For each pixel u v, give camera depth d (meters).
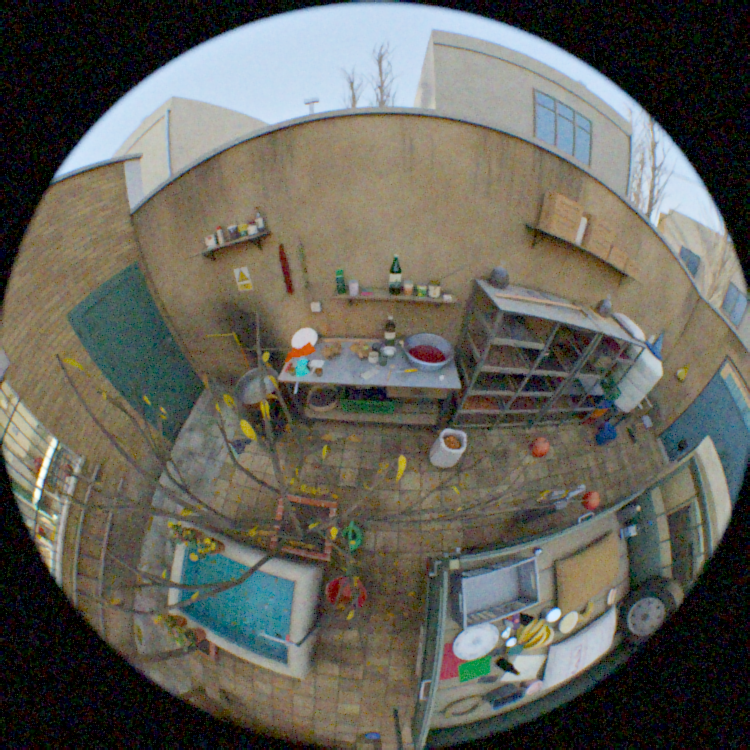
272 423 2.326
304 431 2.268
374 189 1.082
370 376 1.692
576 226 0.840
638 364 1.326
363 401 2.034
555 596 0.497
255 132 0.627
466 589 0.698
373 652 0.697
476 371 1.557
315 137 0.760
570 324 1.122
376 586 1.187
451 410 2.453
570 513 1.377
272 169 0.914
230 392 2.651
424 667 0.322
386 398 2.151
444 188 1.027
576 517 1.321
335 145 0.823
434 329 1.932
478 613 0.561
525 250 1.247
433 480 1.877
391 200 1.138
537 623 0.371
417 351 1.856
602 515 0.594
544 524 1.382
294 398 1.910
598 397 1.864
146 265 1.285
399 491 1.818
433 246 1.370
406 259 1.470
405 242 1.370
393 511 1.679
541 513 1.189
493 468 1.908
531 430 2.184
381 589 1.166
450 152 0.811
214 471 1.827
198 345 2.231
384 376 1.693
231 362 2.439
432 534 1.507
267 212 1.176
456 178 0.955
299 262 1.514
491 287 1.381
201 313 1.863
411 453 2.089
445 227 1.247
